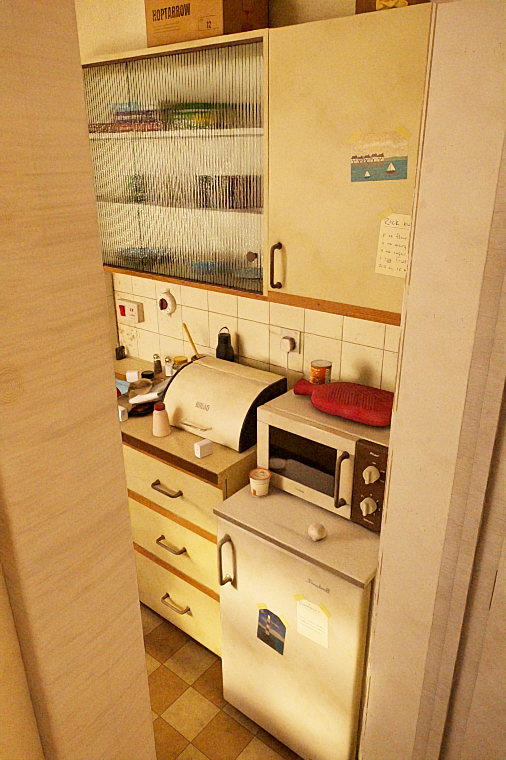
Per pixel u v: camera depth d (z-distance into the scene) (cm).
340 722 159.5
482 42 80.3
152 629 230.5
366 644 152.3
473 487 100.5
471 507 102.0
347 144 136.8
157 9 165.1
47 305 17.5
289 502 168.4
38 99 15.8
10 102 15.2
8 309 16.5
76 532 20.5
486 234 87.8
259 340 213.5
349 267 146.6
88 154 17.8
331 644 151.9
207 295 223.9
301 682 165.3
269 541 154.3
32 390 17.8
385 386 184.8
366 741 142.1
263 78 145.8
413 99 124.0
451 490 105.3
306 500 169.3
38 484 18.8
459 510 105.1
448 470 104.4
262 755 182.2
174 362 233.9
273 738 187.4
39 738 23.4
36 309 17.2
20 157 15.7
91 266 18.7
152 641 224.8
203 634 208.2
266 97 146.9
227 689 192.5
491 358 91.6
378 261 140.8
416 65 121.5
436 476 106.4
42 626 20.3
